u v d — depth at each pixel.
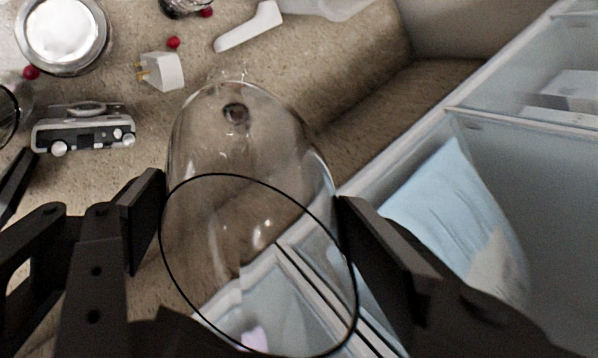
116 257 0.051
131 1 0.373
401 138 0.189
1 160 0.322
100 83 0.356
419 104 0.396
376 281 0.063
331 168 0.362
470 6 0.411
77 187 0.342
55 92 0.341
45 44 0.178
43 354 0.307
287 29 0.436
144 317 0.294
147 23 0.377
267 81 0.421
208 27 0.401
